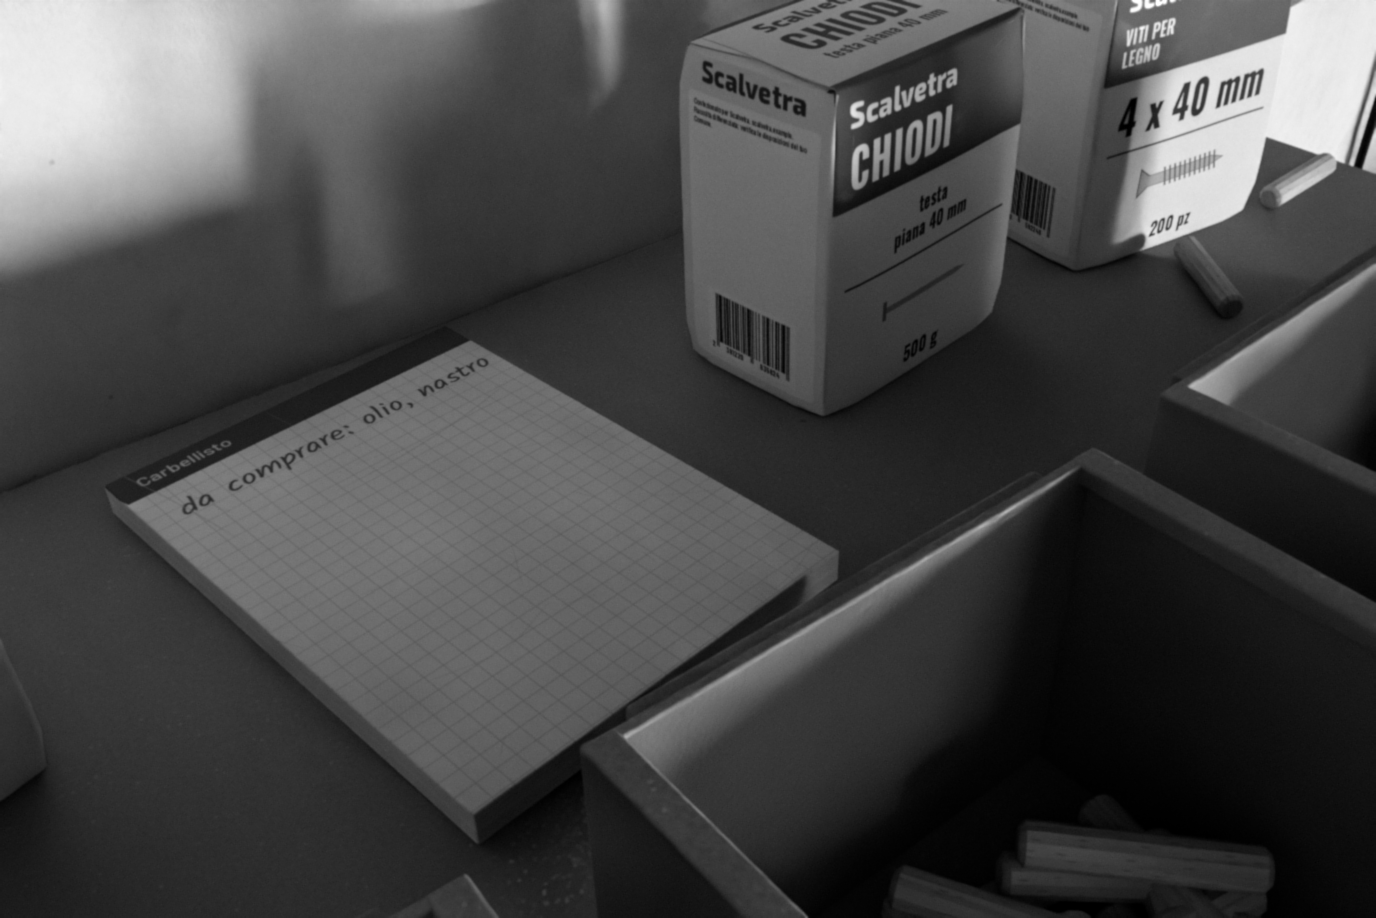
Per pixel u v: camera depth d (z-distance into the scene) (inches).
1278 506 9.27
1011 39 14.16
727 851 6.61
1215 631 8.82
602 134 17.59
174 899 10.02
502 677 11.23
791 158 13.23
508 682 11.18
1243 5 16.16
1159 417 9.73
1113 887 9.08
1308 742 8.57
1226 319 16.14
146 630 12.33
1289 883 9.17
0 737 10.51
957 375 15.32
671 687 7.61
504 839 10.37
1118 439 14.28
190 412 15.74
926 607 8.58
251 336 15.78
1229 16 16.12
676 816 6.78
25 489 14.07
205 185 14.62
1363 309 11.31
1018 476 13.81
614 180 18.06
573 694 11.06
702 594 11.98
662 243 18.03
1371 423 12.74
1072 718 10.28
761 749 8.13
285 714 11.46
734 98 13.44
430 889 10.03
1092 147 16.06
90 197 13.92
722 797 8.10
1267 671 8.61
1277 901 9.32
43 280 14.01
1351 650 8.04
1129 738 9.86
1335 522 8.98
